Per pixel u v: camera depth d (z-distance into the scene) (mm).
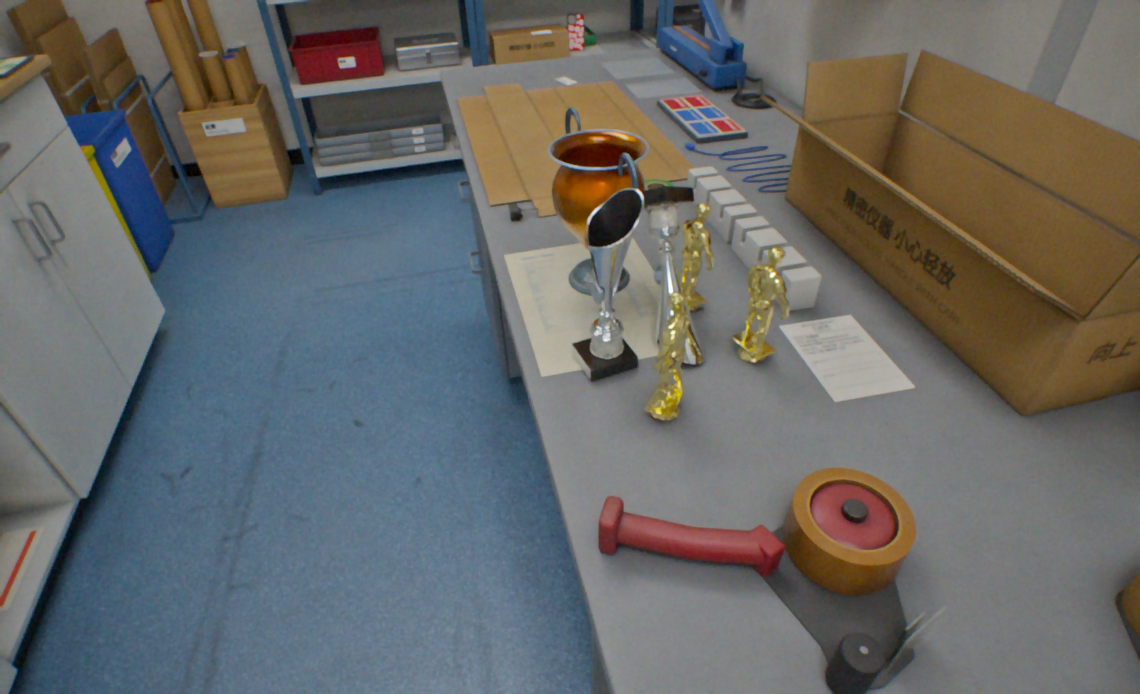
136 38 2936
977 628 525
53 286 1649
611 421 723
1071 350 644
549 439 706
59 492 1586
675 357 667
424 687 1339
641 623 541
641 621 543
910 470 654
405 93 3371
